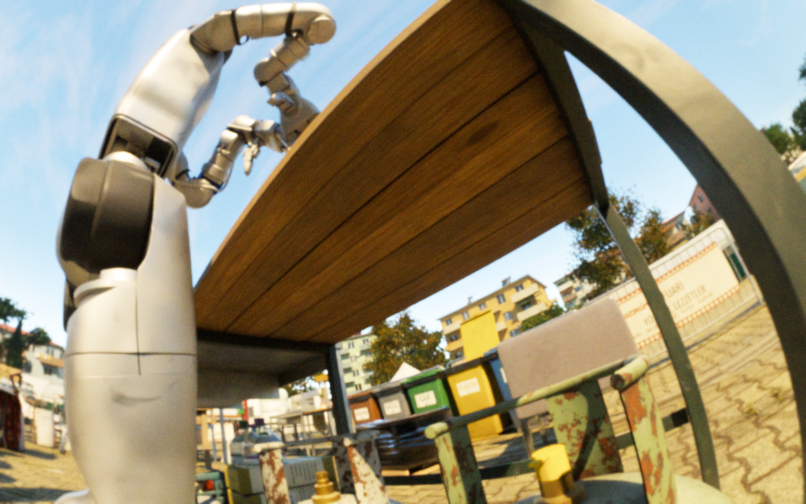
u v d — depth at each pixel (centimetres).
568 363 129.0
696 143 7.6
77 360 10.6
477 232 53.2
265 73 50.2
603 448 26.3
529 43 22.0
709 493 11.3
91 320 12.1
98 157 28.5
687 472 46.5
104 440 9.8
